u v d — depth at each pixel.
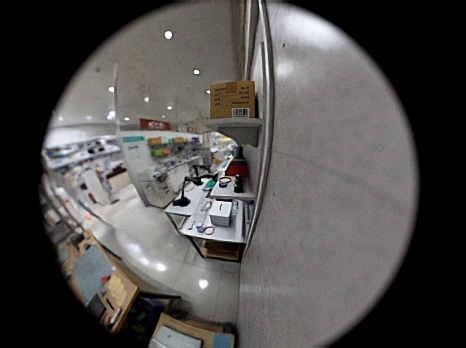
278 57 0.085
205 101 3.433
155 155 1.983
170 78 1.428
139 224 1.385
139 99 1.794
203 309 0.446
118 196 2.268
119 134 1.012
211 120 0.267
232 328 0.284
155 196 1.743
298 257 0.087
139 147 1.591
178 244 1.179
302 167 0.108
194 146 4.379
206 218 0.832
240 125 0.308
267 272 0.170
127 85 0.939
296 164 0.123
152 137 1.935
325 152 0.064
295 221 0.116
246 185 0.502
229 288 0.677
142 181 1.588
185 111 4.313
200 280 0.744
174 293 0.543
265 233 0.250
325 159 0.066
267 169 0.267
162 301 0.366
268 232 0.226
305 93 0.069
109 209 1.550
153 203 1.891
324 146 0.065
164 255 0.962
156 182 1.713
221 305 0.501
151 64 0.736
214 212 0.712
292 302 0.056
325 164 0.066
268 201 0.258
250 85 0.235
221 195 0.412
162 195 1.848
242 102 0.275
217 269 0.893
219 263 0.971
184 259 0.973
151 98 2.059
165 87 1.754
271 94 0.164
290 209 0.135
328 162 0.062
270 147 0.235
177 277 0.727
